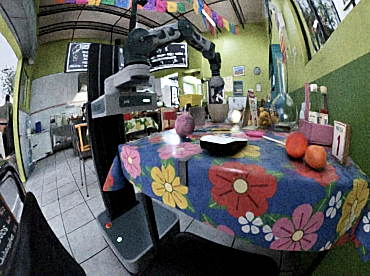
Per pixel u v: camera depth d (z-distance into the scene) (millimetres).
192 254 347
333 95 326
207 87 6123
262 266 259
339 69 195
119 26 4028
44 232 57
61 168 2033
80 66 2932
